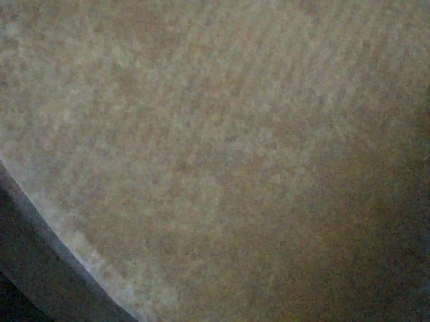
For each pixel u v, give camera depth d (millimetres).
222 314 111
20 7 103
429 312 120
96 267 106
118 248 107
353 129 117
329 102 116
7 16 103
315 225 115
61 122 105
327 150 116
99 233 106
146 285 108
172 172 109
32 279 114
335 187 116
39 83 104
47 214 104
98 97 106
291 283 114
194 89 110
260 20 113
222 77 111
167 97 109
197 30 110
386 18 119
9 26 103
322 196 115
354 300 117
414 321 120
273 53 114
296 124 114
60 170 104
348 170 117
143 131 108
